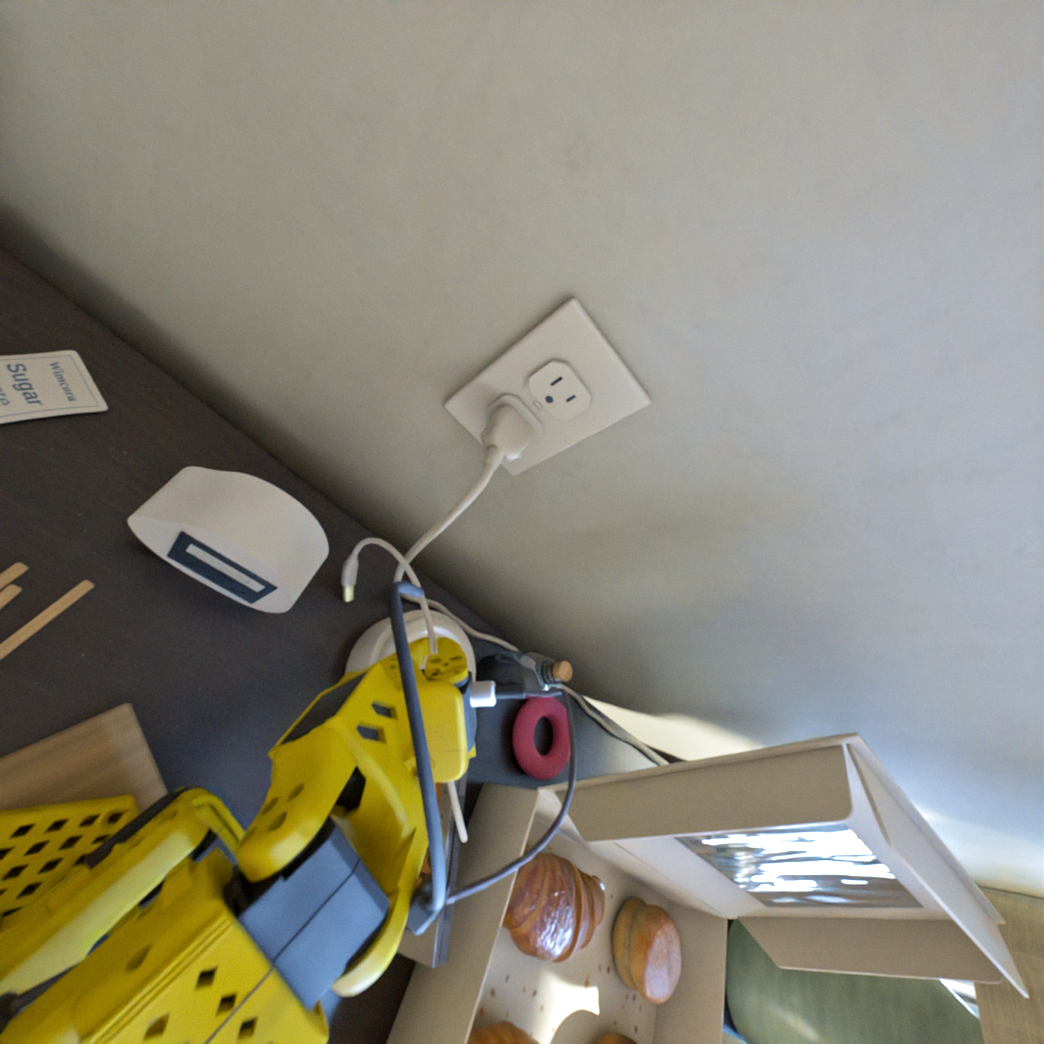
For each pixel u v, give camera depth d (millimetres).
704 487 282
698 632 400
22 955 125
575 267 212
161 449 302
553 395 257
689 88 157
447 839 270
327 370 311
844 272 181
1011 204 153
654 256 198
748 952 526
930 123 146
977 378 193
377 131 197
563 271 215
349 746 151
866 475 241
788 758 252
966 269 169
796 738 488
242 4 180
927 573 275
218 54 195
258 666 304
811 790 235
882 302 184
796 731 477
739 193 174
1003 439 207
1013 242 160
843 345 200
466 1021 268
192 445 315
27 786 217
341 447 369
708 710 507
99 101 226
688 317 212
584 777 474
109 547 270
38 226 299
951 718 374
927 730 398
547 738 456
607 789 313
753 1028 496
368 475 386
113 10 196
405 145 198
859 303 187
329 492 426
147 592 276
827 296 189
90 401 281
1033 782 405
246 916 112
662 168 176
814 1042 449
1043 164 145
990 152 146
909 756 440
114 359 299
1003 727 361
